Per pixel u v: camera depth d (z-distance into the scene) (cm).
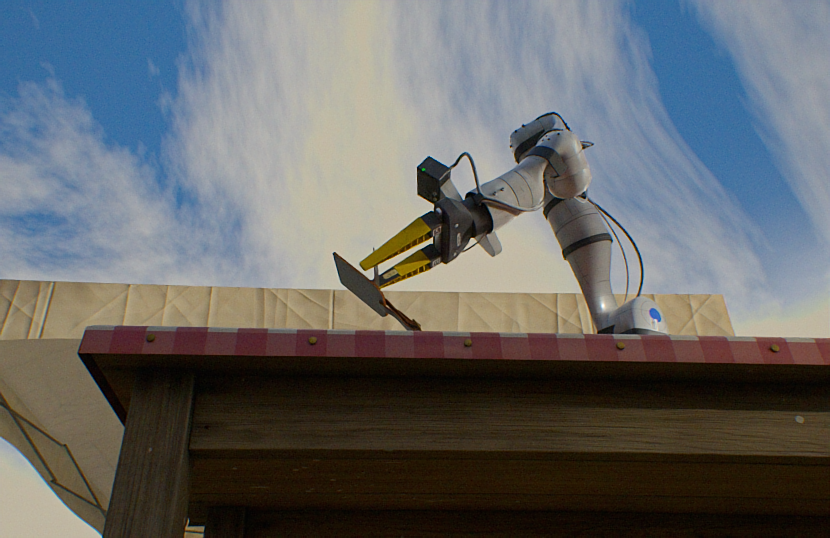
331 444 75.1
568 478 108.4
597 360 76.5
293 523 117.4
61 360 348.2
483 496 114.9
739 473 107.1
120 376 78.4
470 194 117.1
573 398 79.6
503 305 284.9
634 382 81.2
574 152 116.8
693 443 77.9
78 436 407.0
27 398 360.3
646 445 77.4
